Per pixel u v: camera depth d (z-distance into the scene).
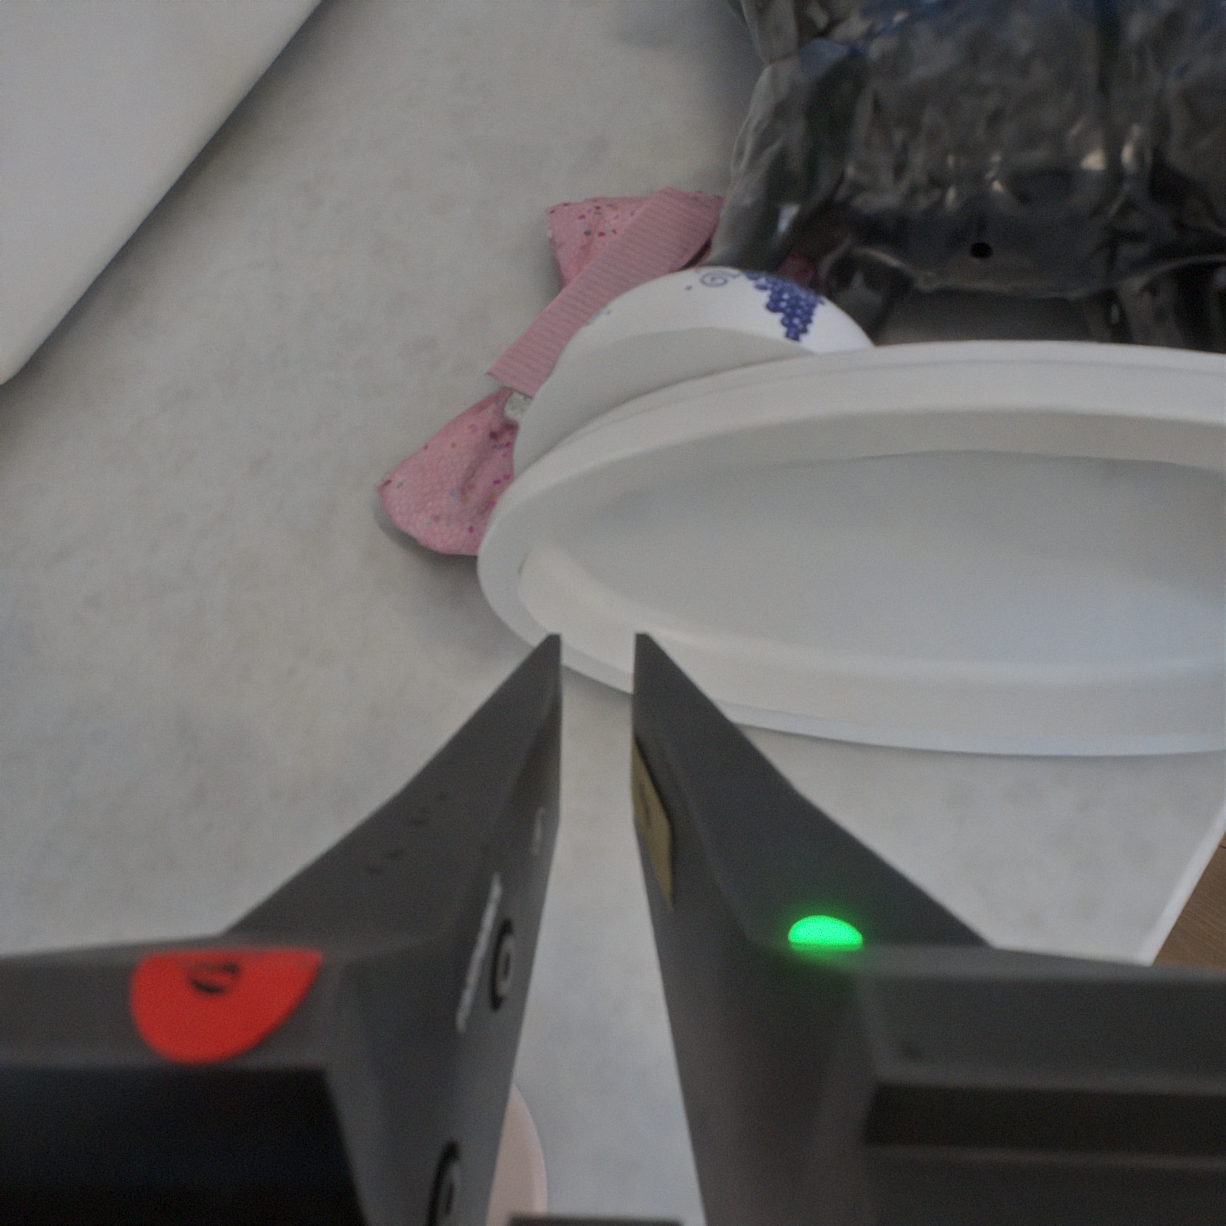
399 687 0.191
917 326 0.194
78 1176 0.058
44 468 0.220
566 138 0.221
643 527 0.154
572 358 0.142
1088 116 0.158
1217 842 0.162
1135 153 0.158
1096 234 0.164
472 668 0.190
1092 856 0.162
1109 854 0.162
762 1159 0.076
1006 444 0.116
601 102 0.223
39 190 0.200
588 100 0.223
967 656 0.165
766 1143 0.075
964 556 0.147
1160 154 0.155
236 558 0.205
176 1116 0.054
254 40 0.222
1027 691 0.165
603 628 0.168
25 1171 0.058
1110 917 0.160
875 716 0.168
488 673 0.189
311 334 0.218
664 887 0.102
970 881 0.164
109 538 0.212
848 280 0.172
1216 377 0.111
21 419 0.225
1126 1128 0.050
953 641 0.163
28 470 0.220
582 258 0.197
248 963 0.055
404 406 0.209
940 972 0.054
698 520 0.151
